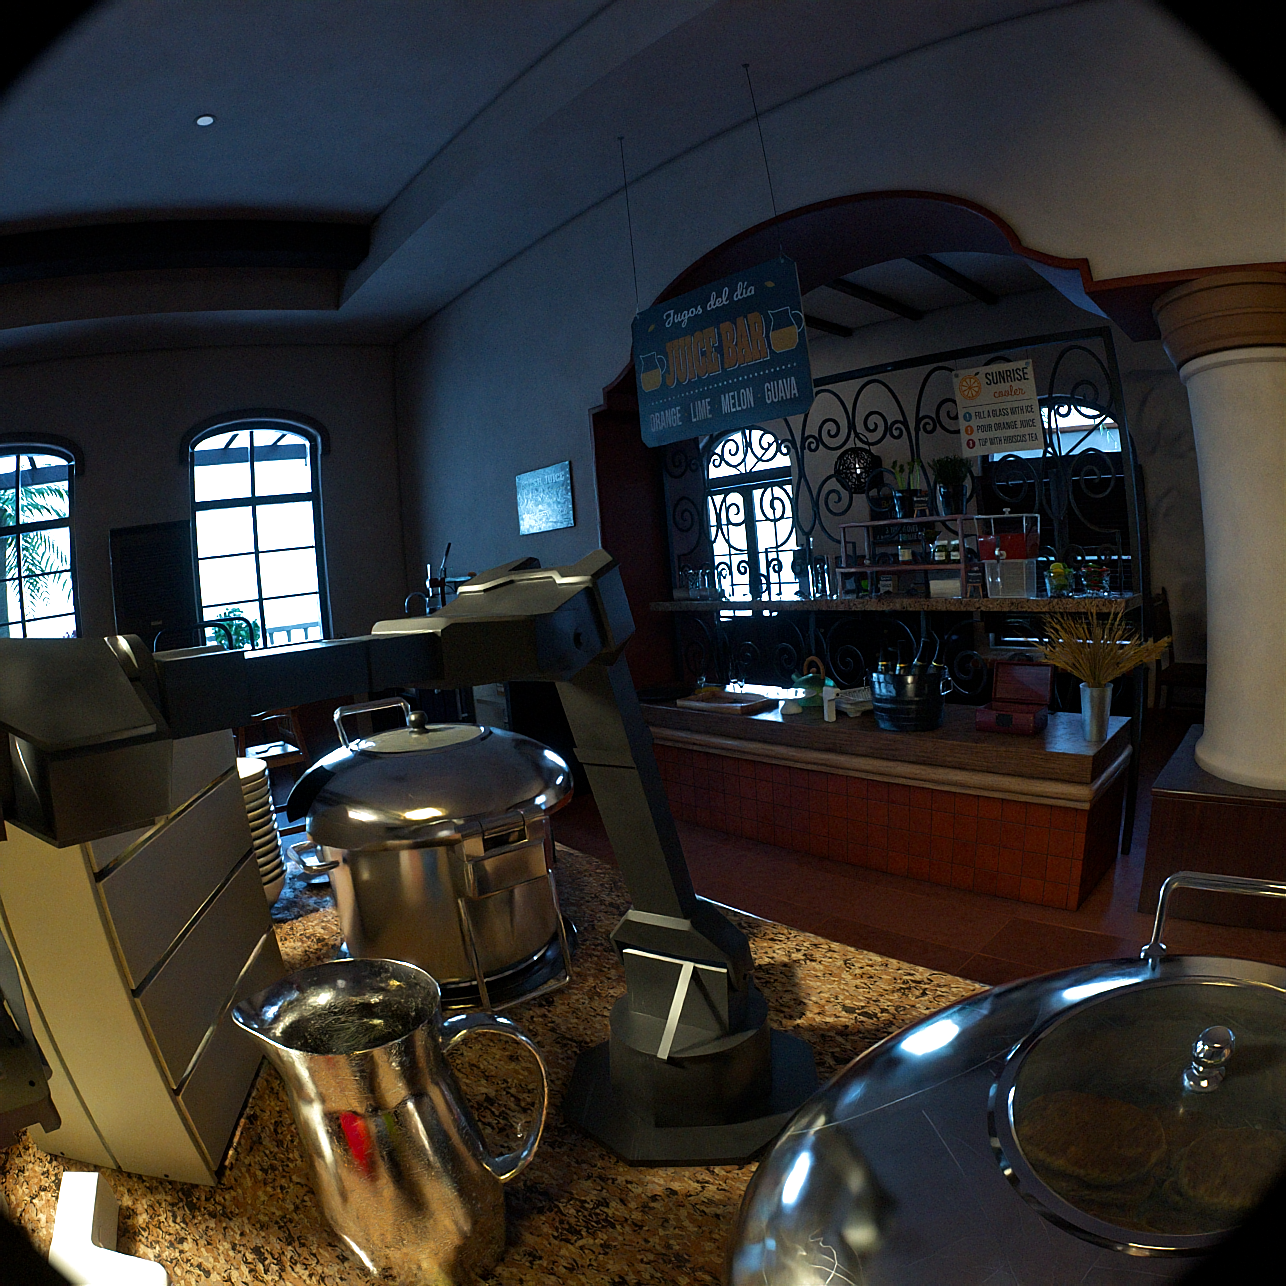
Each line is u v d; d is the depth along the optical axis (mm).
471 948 689
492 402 5276
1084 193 2038
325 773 893
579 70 2805
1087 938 2157
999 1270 166
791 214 3073
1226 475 1967
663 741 4003
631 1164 469
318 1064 313
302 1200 411
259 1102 529
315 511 6286
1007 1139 227
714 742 3678
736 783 3682
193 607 5103
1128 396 4443
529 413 4934
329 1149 323
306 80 2766
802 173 3002
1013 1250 172
